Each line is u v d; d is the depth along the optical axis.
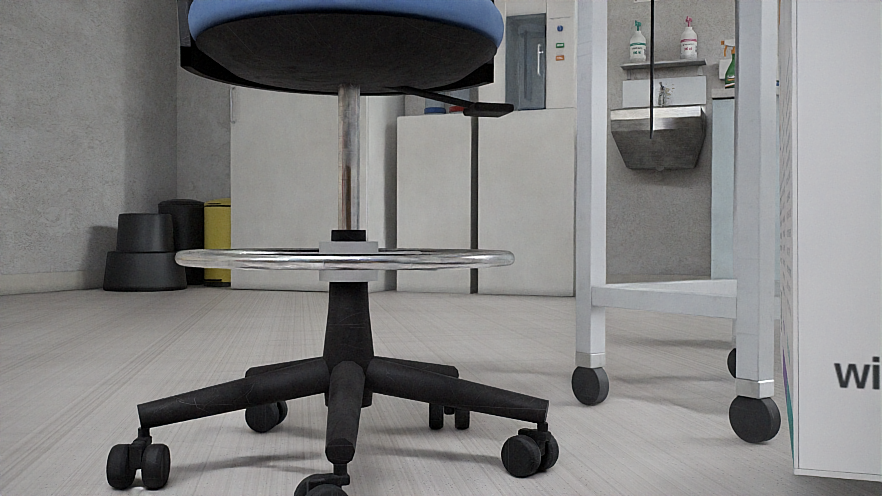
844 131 0.528
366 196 4.281
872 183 0.523
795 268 0.539
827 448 0.534
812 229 0.535
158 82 5.106
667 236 4.238
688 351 2.184
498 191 4.230
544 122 4.142
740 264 1.221
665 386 1.676
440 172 4.339
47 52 4.319
